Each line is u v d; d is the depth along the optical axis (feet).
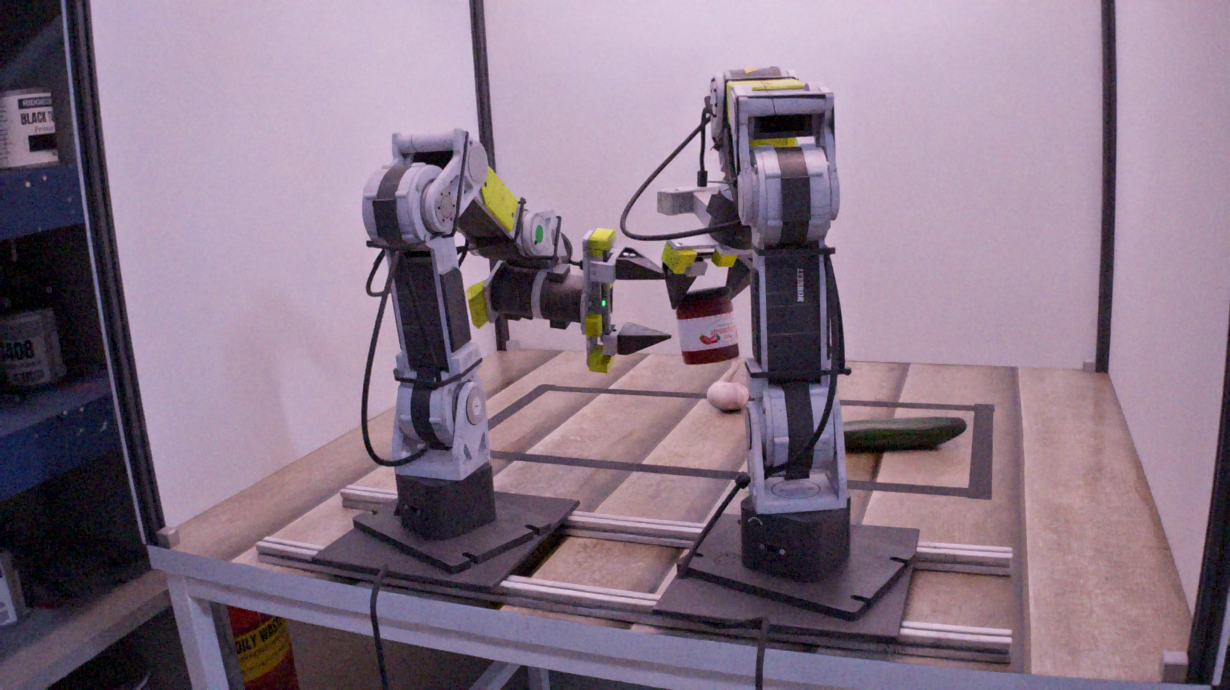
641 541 3.293
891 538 2.999
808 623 2.549
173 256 3.573
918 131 4.905
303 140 4.268
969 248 4.946
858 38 4.904
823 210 2.555
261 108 3.998
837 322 2.547
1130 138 4.032
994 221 4.868
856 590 2.641
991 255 4.912
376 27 4.740
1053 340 4.889
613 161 5.547
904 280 5.108
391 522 3.294
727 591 2.756
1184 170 2.858
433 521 3.124
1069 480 3.512
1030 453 3.810
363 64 4.658
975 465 3.738
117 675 5.221
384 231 2.918
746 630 2.659
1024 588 2.777
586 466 4.036
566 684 6.937
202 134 3.685
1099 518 3.174
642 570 3.107
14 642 4.359
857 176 5.074
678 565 2.882
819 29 4.965
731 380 5.109
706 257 3.442
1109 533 3.057
